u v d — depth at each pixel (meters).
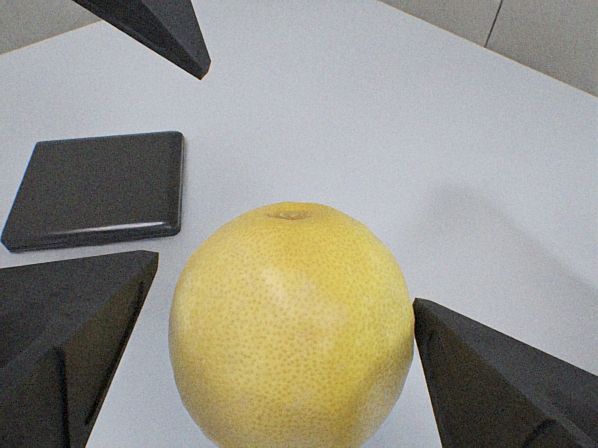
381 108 0.519
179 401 0.304
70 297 0.065
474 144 0.478
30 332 0.056
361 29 0.642
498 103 0.525
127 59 0.589
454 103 0.526
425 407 0.302
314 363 0.078
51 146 0.448
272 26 0.648
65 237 0.377
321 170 0.452
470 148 0.474
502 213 0.414
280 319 0.078
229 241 0.089
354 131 0.492
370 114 0.512
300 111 0.516
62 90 0.543
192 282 0.088
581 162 0.459
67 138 0.485
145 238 0.391
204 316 0.083
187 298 0.087
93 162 0.433
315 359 0.078
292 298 0.079
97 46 0.611
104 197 0.403
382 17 0.665
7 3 0.685
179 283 0.094
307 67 0.577
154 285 0.364
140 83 0.553
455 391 0.084
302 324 0.078
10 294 0.062
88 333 0.060
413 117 0.508
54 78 0.560
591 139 0.483
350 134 0.489
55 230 0.378
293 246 0.083
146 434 0.291
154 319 0.344
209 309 0.083
